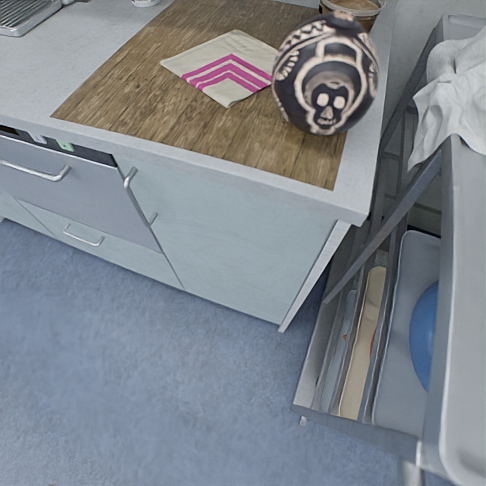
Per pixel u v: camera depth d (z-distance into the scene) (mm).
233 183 386
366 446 951
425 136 428
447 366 226
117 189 574
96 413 994
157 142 394
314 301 1208
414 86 665
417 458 220
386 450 269
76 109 431
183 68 468
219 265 743
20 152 587
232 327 1158
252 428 985
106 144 407
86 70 484
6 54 518
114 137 401
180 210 563
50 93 455
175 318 1171
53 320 1152
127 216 676
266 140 396
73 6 612
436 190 1045
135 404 1015
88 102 438
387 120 888
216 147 389
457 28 521
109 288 1224
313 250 517
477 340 246
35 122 422
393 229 565
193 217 569
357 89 300
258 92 445
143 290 1223
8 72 488
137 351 1107
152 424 985
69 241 1146
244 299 927
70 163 549
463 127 367
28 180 716
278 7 596
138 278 1248
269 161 378
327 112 318
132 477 902
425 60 605
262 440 966
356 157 386
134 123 413
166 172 467
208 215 541
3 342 1102
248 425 990
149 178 501
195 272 865
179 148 390
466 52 404
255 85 447
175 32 539
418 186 455
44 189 729
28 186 756
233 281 812
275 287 739
